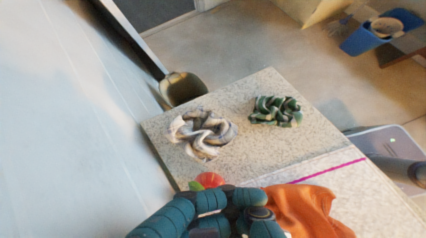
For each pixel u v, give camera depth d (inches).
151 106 27.00
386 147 32.79
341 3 48.81
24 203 4.94
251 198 6.00
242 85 15.54
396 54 48.78
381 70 48.01
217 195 6.16
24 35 10.34
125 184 9.33
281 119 13.29
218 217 6.09
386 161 28.15
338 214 11.72
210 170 13.76
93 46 21.30
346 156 12.68
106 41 30.12
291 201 11.90
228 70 54.08
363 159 12.48
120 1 69.33
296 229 10.89
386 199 11.62
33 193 5.30
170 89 39.92
